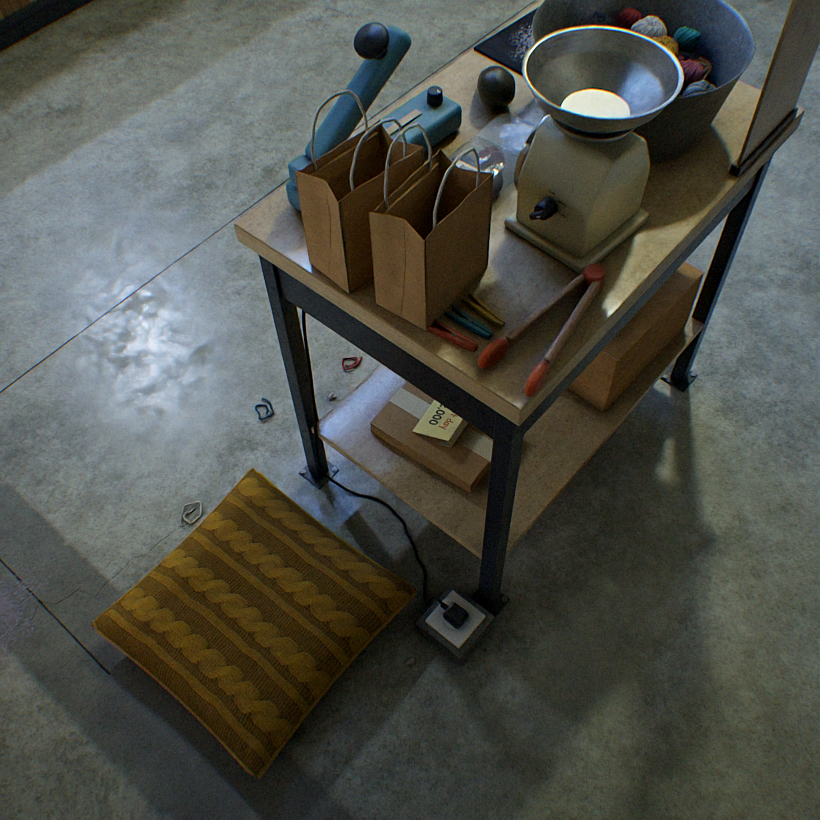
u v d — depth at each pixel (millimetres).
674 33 1438
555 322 1184
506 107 1453
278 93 2707
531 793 1535
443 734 1598
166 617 1606
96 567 1808
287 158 2528
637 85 1128
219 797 1545
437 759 1573
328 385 2058
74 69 2820
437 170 1147
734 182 1334
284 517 1736
